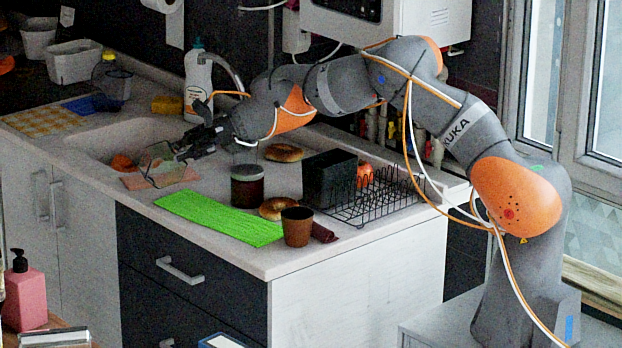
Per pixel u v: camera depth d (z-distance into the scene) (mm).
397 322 3583
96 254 3816
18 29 4965
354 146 4006
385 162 3690
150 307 3665
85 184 3766
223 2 4078
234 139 3412
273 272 3211
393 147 4095
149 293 3651
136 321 3741
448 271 4047
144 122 4129
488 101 3759
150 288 3640
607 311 3369
